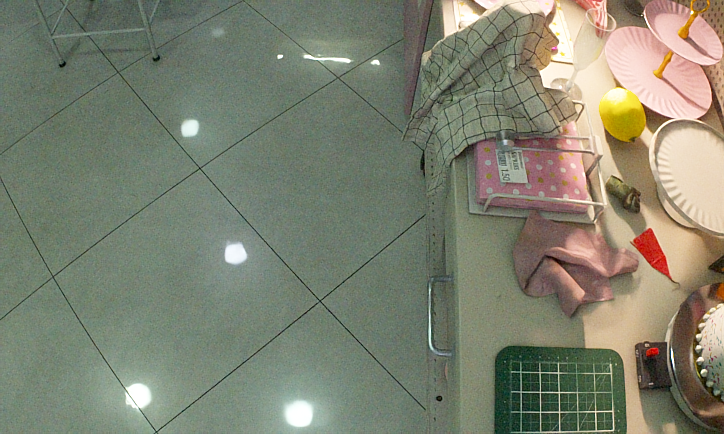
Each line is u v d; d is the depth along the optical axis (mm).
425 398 1507
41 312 1528
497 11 754
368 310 1620
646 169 839
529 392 657
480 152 792
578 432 635
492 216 776
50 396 1411
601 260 748
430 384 1359
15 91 1929
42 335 1495
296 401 1480
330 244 1710
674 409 654
